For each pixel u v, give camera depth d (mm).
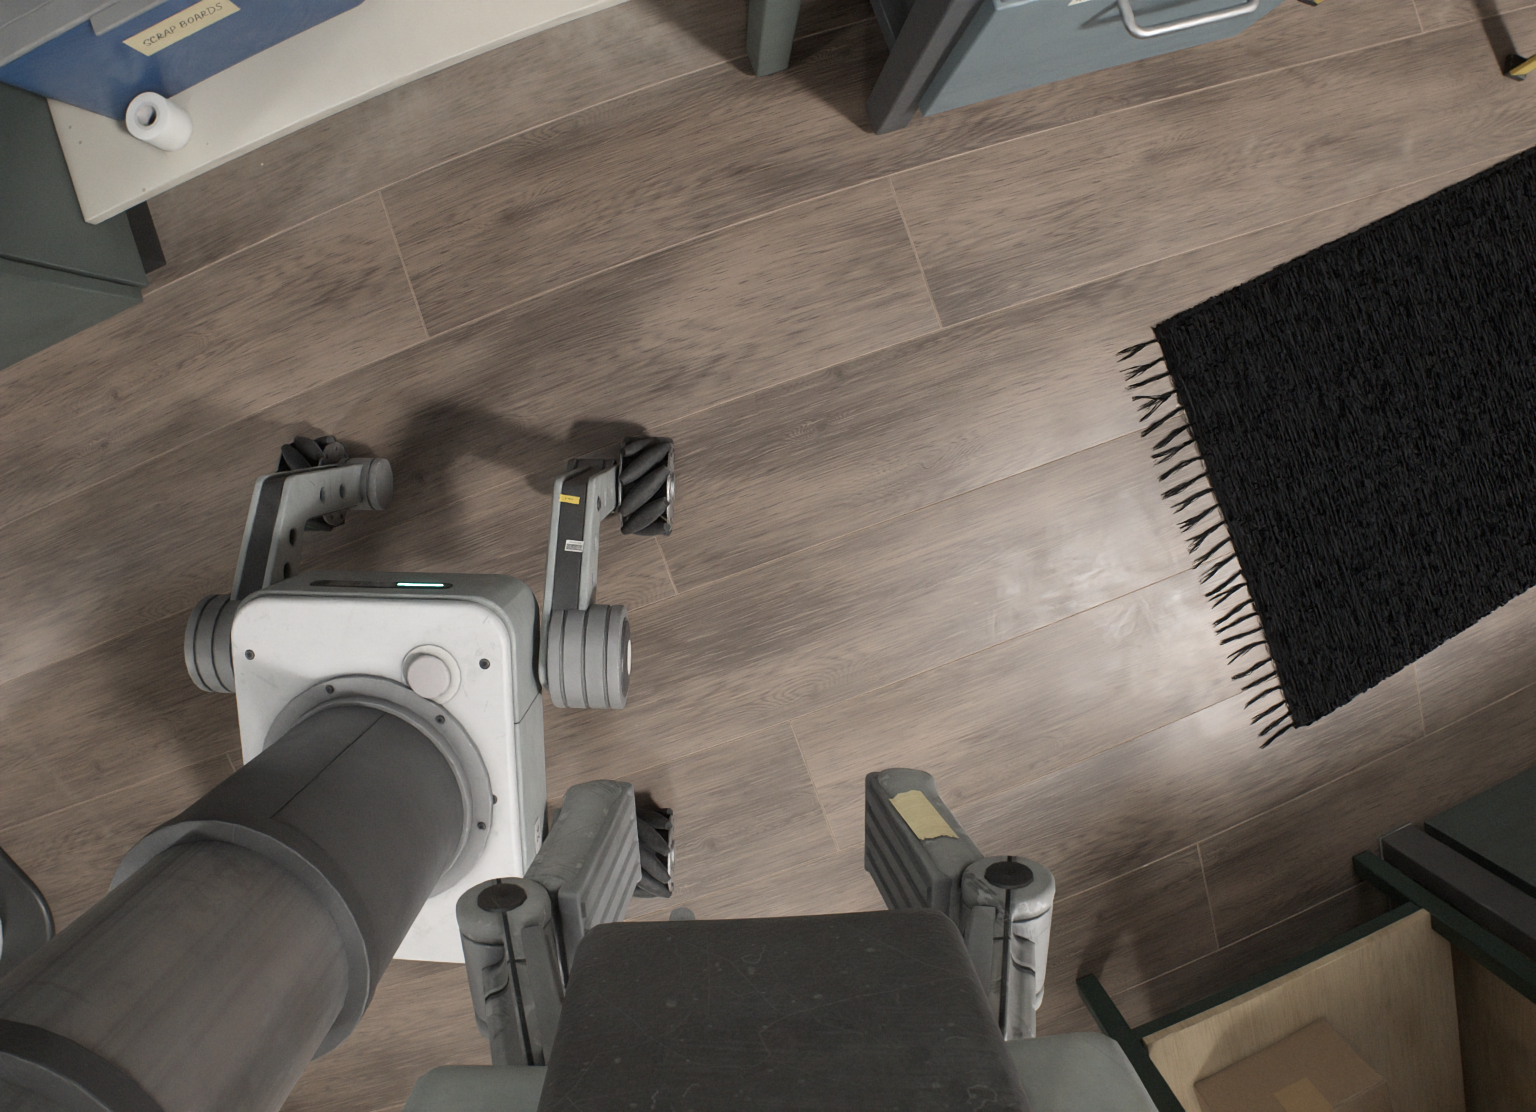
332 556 1043
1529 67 1004
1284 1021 1022
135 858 435
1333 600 1122
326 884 442
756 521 1066
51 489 1008
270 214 982
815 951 66
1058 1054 79
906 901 152
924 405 1059
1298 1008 1021
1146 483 1087
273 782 495
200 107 797
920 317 1045
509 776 679
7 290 707
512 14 805
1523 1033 961
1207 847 1163
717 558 1070
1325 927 1198
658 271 1021
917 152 1017
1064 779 1134
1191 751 1141
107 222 846
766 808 1116
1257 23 1014
